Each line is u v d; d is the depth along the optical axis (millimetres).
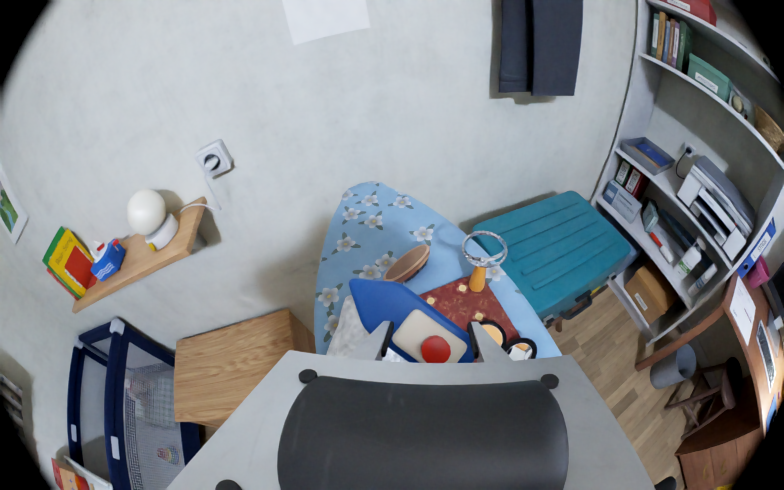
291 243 808
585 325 1160
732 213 373
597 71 639
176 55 318
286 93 492
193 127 452
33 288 332
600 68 630
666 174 778
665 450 488
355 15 407
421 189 825
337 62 479
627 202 1011
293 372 75
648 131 923
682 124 661
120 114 326
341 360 83
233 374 822
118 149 375
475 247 516
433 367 78
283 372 74
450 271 487
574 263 668
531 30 448
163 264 442
